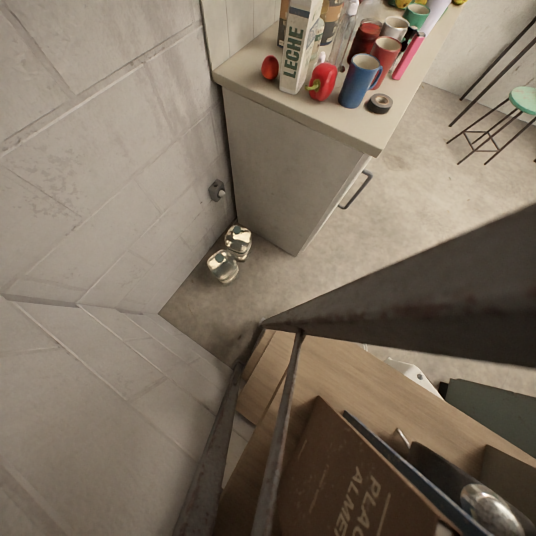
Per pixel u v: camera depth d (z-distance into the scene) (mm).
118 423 328
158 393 474
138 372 500
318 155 631
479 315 55
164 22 438
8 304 428
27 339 371
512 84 1862
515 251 52
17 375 294
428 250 87
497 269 54
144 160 576
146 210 684
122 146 502
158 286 1032
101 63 385
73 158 428
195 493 242
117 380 423
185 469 328
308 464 229
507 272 51
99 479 239
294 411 289
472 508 174
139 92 469
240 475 262
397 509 126
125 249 700
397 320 87
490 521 166
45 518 186
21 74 312
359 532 139
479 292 55
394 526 123
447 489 196
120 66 413
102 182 507
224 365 1082
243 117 673
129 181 573
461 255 68
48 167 400
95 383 376
